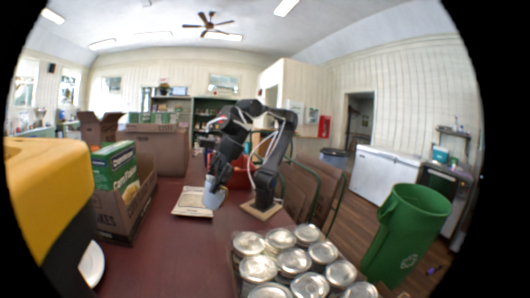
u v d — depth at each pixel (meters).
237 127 0.433
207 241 0.433
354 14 2.038
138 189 0.450
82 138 1.005
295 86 3.697
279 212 0.635
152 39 3.985
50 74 1.810
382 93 2.403
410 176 1.293
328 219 1.693
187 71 5.149
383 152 1.829
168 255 0.340
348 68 3.323
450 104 0.817
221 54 5.292
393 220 0.629
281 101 3.684
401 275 0.398
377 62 2.379
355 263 0.905
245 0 2.431
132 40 3.717
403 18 1.158
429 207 0.572
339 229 1.464
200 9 2.736
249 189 0.850
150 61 4.723
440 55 0.761
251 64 5.552
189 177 0.933
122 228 0.303
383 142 2.449
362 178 2.221
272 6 2.565
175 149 0.879
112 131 1.303
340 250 1.127
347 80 3.424
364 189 2.140
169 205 0.602
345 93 3.583
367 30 2.190
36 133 1.381
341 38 3.032
